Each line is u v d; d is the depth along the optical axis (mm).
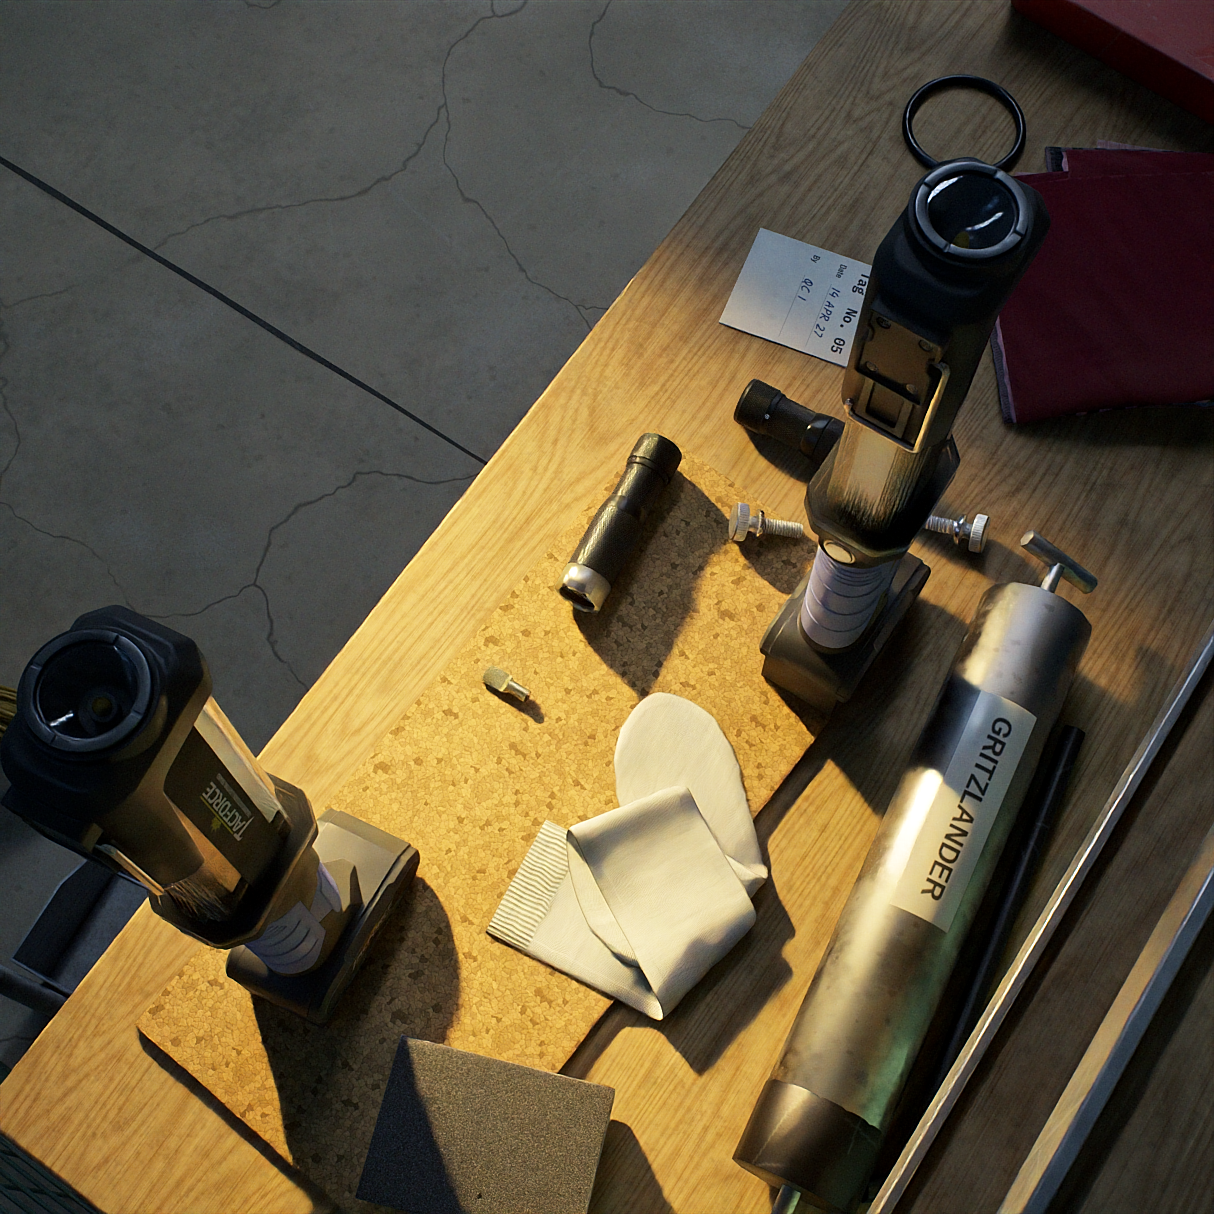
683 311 871
